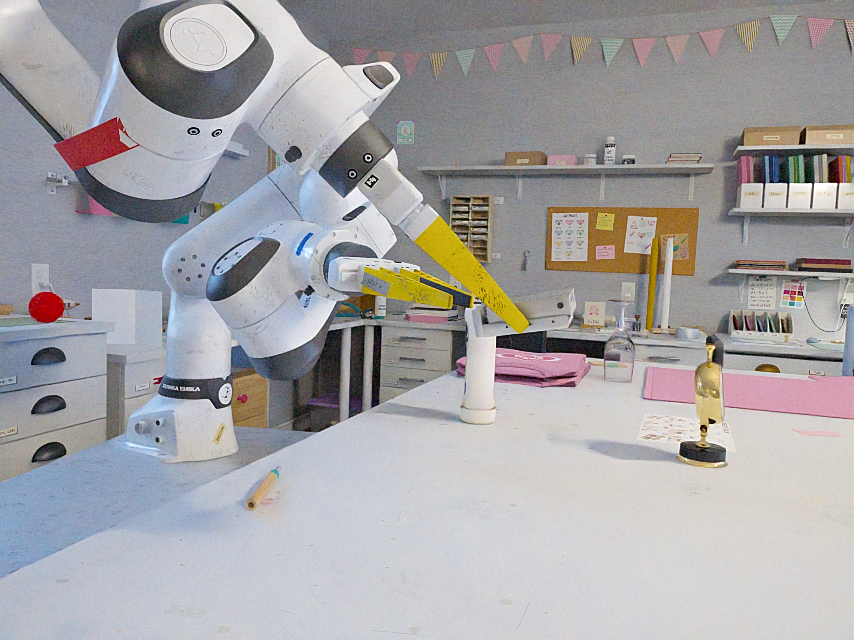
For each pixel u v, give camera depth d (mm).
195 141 472
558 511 706
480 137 3940
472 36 3917
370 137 543
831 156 3358
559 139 3791
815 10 3341
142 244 2820
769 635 476
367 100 543
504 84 3874
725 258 3548
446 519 671
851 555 622
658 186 3634
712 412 877
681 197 3600
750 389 1511
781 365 2974
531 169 3659
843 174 3156
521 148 3865
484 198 3929
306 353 874
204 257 1079
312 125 520
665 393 1415
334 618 476
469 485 779
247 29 480
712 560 599
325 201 954
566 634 467
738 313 3517
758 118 3455
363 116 551
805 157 3396
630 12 3563
